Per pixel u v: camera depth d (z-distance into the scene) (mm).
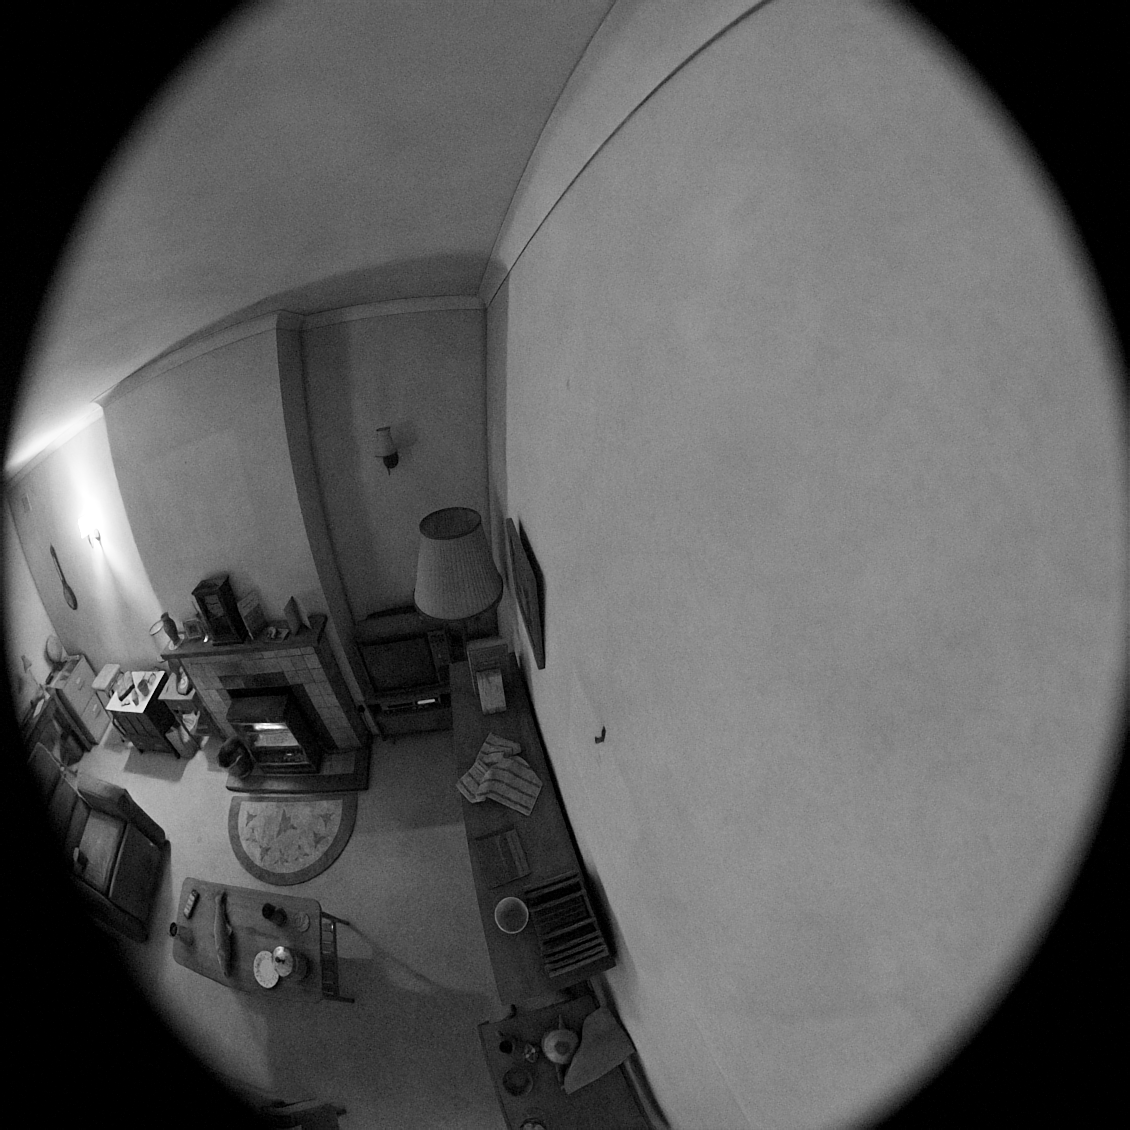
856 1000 63
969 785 55
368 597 1959
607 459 385
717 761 235
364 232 527
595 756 539
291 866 1100
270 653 1392
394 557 1928
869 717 114
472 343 1597
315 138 183
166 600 1036
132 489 728
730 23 66
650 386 281
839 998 75
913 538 94
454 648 2257
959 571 73
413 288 1161
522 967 481
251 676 1379
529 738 1049
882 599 111
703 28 82
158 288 234
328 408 1422
